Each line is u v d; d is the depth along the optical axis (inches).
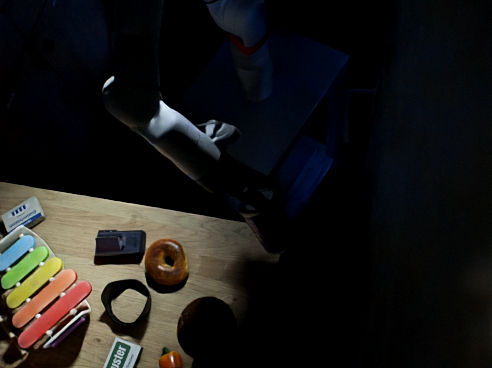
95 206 42.77
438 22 13.53
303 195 70.00
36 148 69.29
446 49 11.95
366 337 23.44
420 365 10.77
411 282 13.06
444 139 10.98
